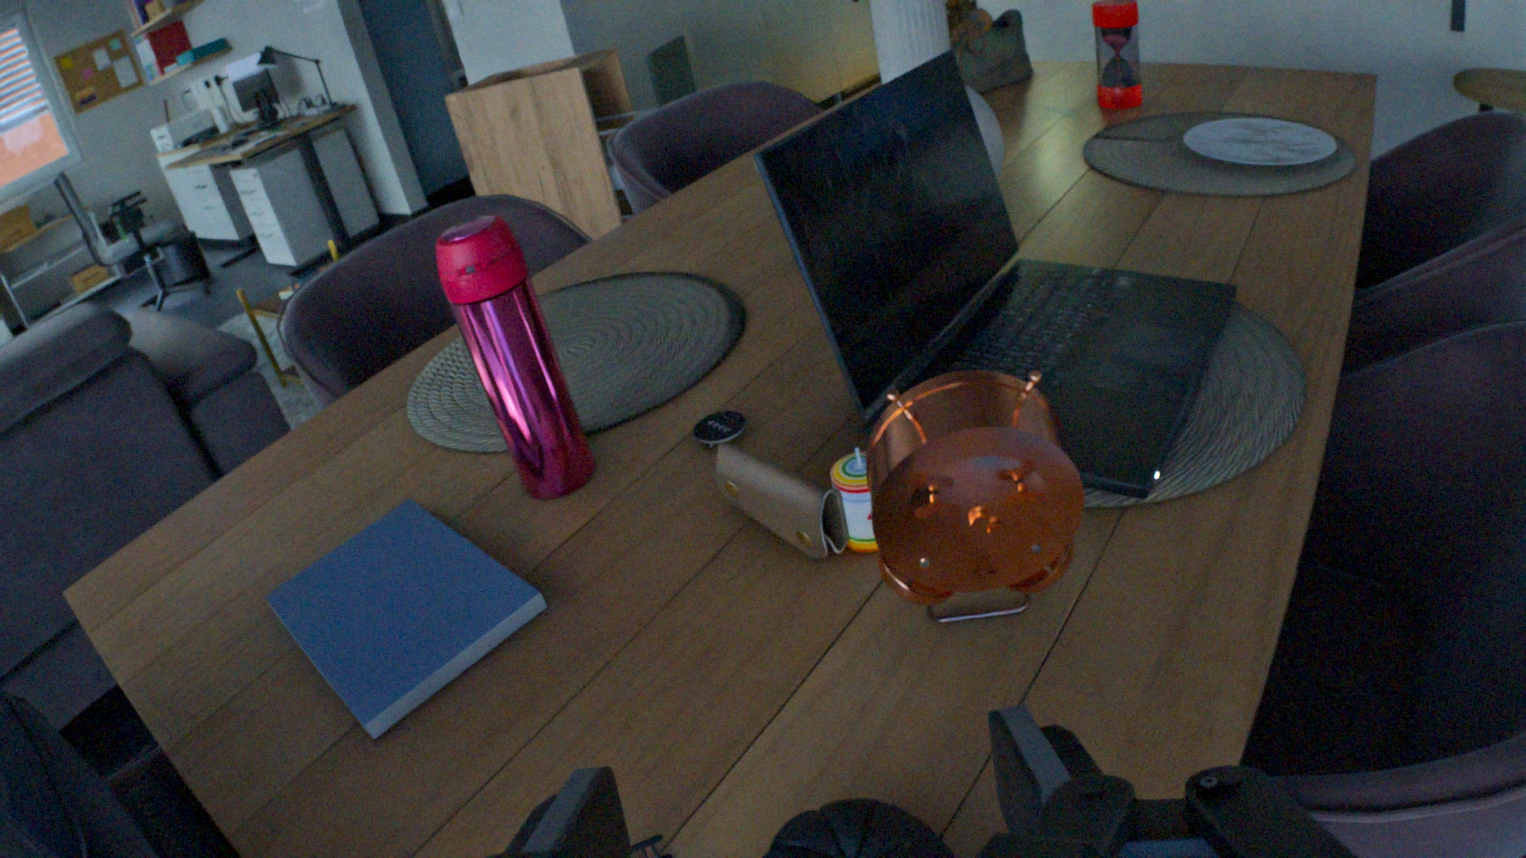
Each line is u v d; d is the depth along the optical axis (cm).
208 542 77.8
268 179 418.1
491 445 80.8
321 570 67.2
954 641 50.8
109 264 423.4
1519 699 48.0
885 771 44.4
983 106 95.6
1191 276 81.6
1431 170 112.4
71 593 75.3
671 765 47.5
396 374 100.7
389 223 477.7
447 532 68.2
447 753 51.1
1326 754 65.7
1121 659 46.8
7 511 137.5
